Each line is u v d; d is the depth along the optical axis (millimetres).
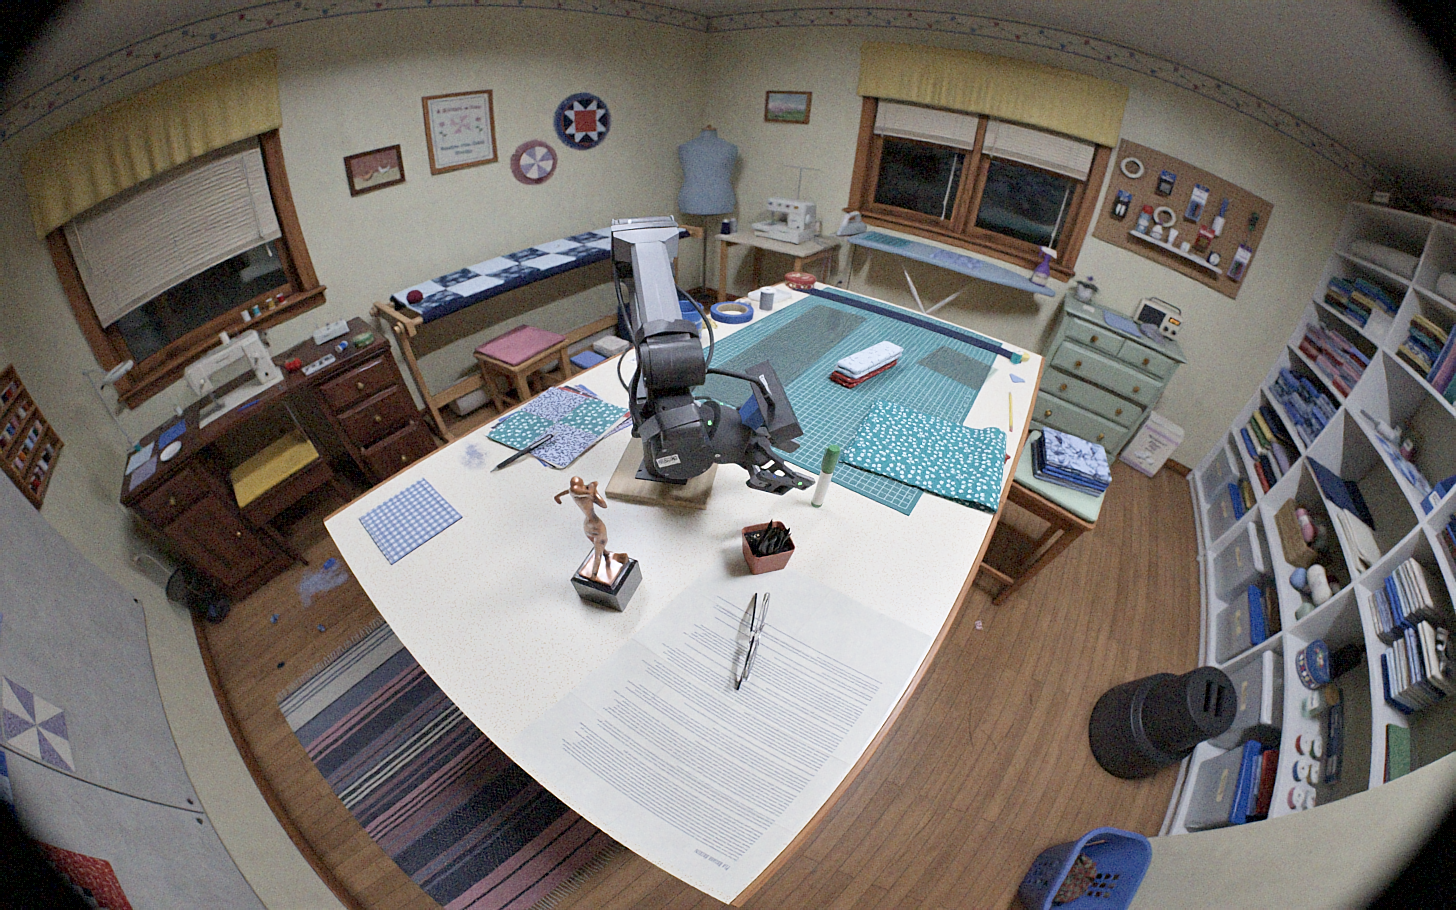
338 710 949
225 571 1070
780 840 314
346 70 894
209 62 418
